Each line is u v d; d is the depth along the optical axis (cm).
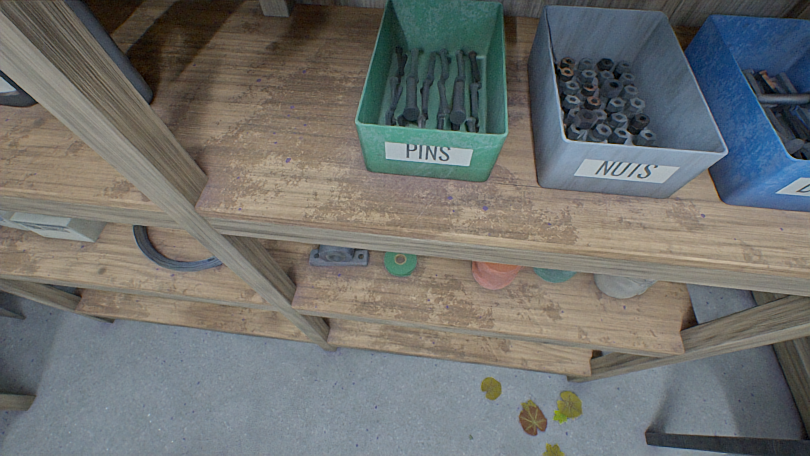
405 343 100.2
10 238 76.8
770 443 67.1
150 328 118.7
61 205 40.4
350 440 102.0
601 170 33.7
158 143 31.1
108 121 26.2
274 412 105.8
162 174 32.0
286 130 42.4
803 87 42.4
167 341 116.5
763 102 40.0
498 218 35.9
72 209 41.0
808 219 35.6
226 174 39.1
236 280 71.5
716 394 107.3
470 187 37.9
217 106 44.6
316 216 36.2
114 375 111.4
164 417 105.4
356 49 50.3
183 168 34.6
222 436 102.8
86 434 103.3
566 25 43.6
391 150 34.9
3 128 42.9
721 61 38.1
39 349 115.6
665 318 66.9
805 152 37.5
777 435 101.8
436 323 66.9
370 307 68.4
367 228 36.1
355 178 38.6
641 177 33.9
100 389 109.4
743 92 35.0
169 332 118.0
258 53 50.0
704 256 33.6
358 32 52.4
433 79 44.0
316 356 113.8
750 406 105.6
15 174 39.3
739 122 35.1
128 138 28.0
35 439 102.8
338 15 54.7
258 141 41.5
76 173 39.3
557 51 46.5
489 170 36.0
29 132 42.5
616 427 103.2
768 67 45.0
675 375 110.1
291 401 107.3
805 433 102.0
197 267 70.8
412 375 110.7
